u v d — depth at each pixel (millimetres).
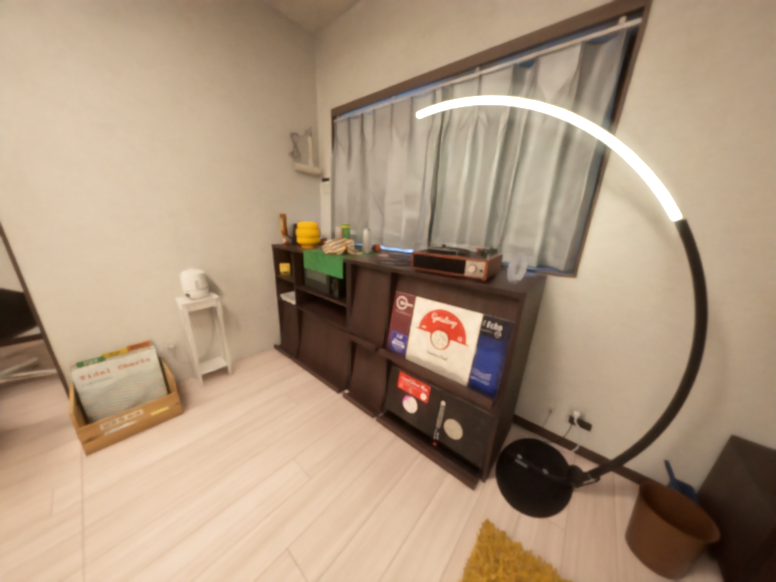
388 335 1300
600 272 1066
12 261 1087
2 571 778
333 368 1717
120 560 814
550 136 1078
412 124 1491
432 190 1461
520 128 1122
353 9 1581
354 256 1478
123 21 1173
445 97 1354
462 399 1134
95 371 1283
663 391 1014
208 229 1609
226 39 1468
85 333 1302
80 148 1161
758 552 674
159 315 1517
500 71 1159
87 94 1142
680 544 768
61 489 1011
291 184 1955
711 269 871
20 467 1089
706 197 847
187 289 1488
